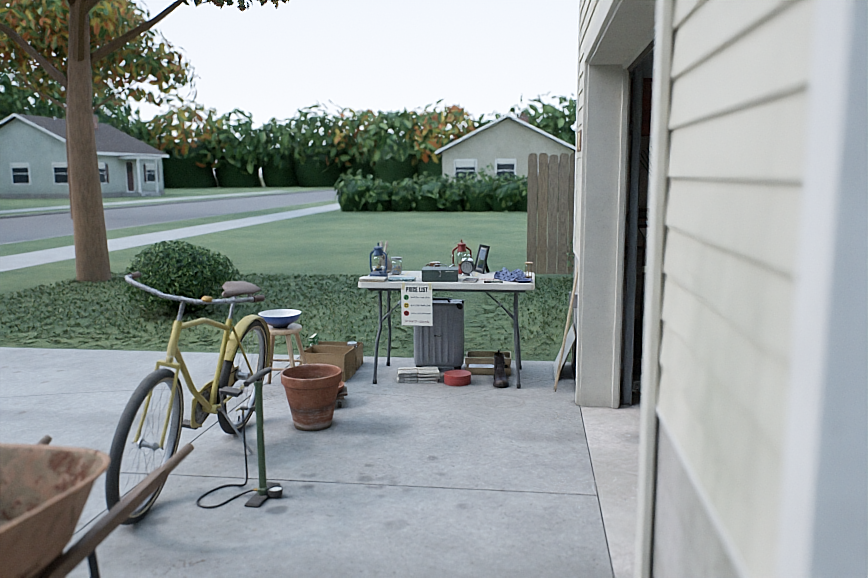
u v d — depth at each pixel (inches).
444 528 124.10
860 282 31.46
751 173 43.77
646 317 75.78
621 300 182.09
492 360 217.19
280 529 124.12
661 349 73.56
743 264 46.28
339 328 284.33
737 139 47.59
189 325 134.02
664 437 72.21
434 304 217.60
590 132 178.00
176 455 100.67
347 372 213.45
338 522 126.48
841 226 31.22
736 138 47.85
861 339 31.81
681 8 65.80
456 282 201.48
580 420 177.68
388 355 228.64
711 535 53.16
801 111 36.49
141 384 120.10
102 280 412.13
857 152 30.70
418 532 122.77
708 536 54.04
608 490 138.51
